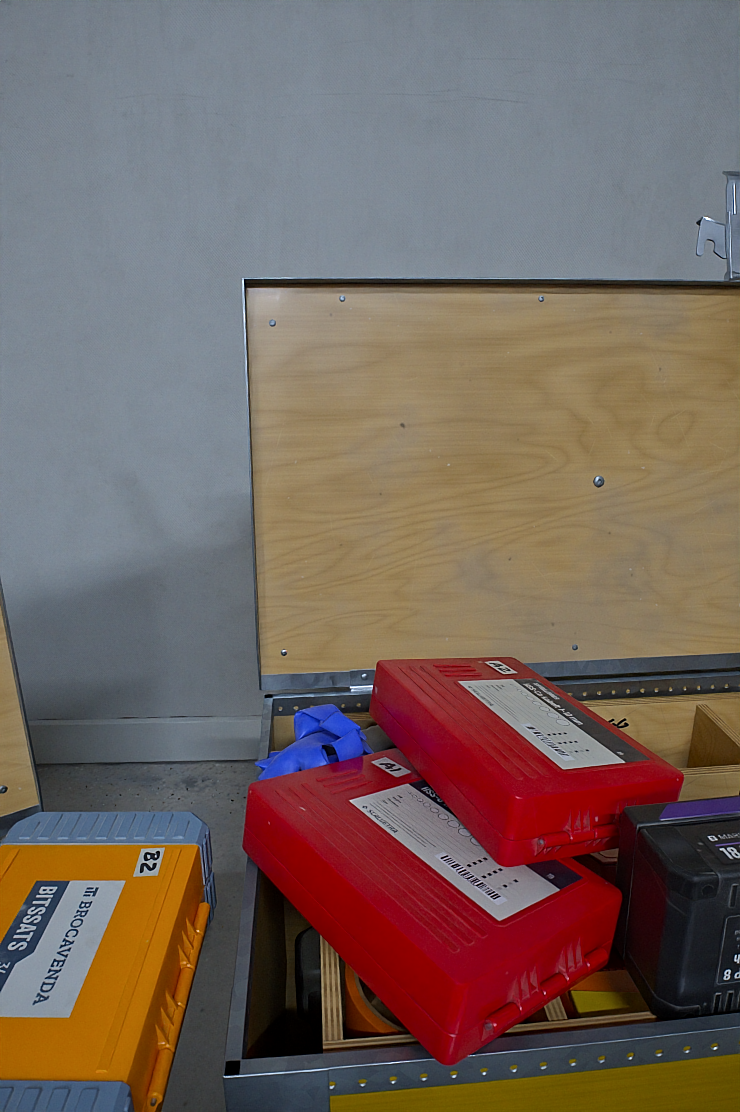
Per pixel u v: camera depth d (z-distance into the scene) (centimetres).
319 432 55.5
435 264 81.0
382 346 55.1
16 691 45.2
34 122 75.0
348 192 78.4
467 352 55.7
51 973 29.2
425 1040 28.2
